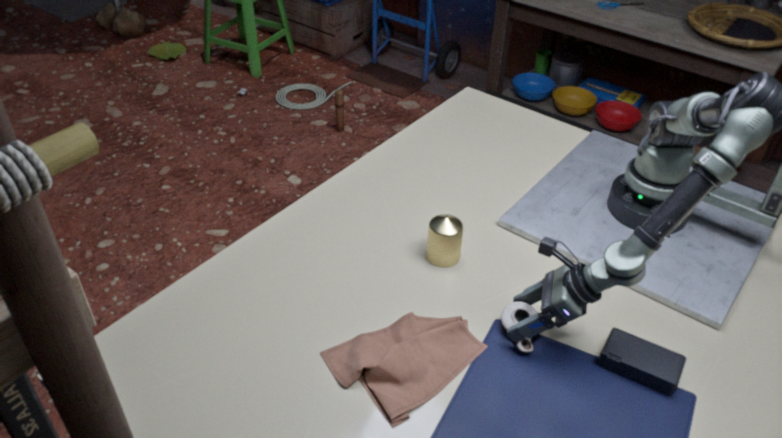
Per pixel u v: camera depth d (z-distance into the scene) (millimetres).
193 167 2912
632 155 1615
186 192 2768
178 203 2710
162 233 2568
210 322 1201
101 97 3348
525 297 1203
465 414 1063
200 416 1050
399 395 1081
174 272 2402
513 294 1272
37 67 3586
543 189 1501
